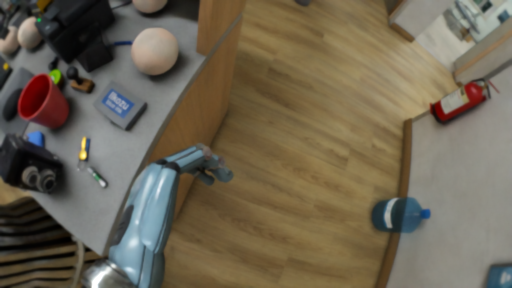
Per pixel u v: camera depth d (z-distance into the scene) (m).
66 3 0.278
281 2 1.718
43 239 0.253
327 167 1.246
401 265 0.953
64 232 0.328
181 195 0.875
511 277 0.246
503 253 0.363
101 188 0.309
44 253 0.236
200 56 0.450
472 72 1.891
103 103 0.344
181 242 0.925
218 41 0.479
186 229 0.954
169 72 0.419
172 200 0.157
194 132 0.666
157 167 0.180
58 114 0.291
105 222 0.291
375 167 1.331
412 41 2.113
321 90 1.438
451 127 1.016
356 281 1.029
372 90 1.580
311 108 1.364
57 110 0.284
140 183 0.169
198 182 1.051
